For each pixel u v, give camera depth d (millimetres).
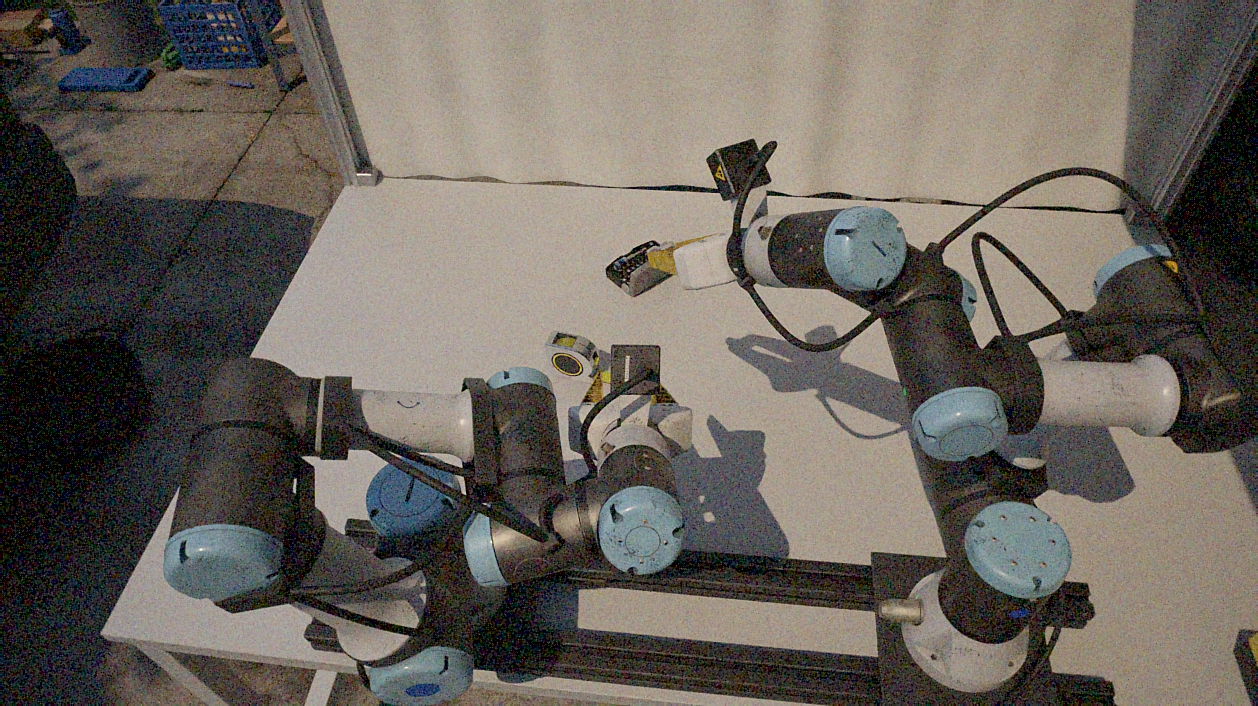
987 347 623
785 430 1132
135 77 3401
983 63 1254
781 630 945
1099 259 1338
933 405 577
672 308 1293
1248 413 587
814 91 1313
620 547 589
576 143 1446
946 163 1395
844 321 1263
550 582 994
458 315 1297
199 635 960
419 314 1301
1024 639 822
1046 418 600
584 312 1293
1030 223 1402
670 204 1463
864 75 1296
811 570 950
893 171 1413
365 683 762
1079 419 603
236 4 3220
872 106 1330
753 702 893
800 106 1338
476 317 1293
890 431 1125
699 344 1241
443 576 750
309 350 1257
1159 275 667
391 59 1368
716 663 889
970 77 1274
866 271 599
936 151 1381
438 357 1240
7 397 2177
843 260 595
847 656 923
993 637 787
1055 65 1233
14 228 1776
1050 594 729
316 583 607
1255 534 1003
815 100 1325
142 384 2212
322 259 1395
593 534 603
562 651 903
